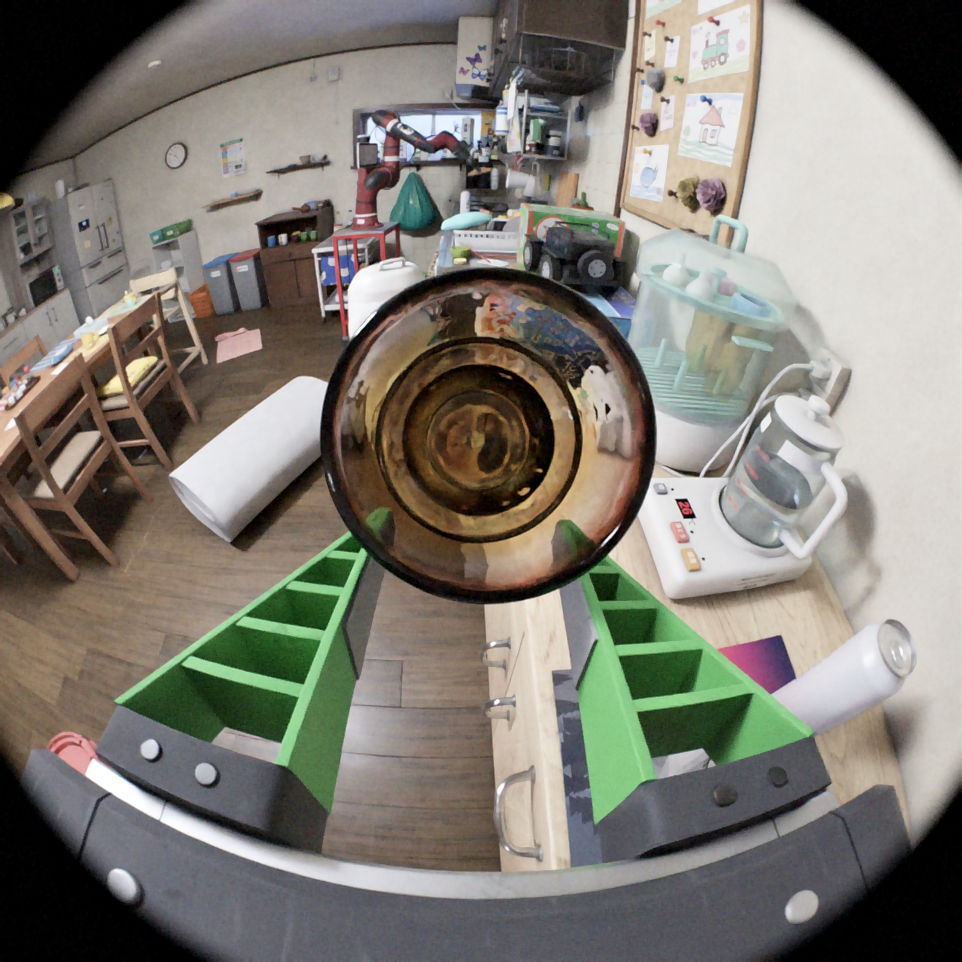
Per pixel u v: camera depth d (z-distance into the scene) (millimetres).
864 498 378
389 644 1193
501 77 1388
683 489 480
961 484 222
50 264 1927
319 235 2842
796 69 273
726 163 540
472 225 1407
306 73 2033
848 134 255
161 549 1340
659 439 548
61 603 1035
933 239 200
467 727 1018
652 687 86
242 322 3032
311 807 52
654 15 534
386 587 1343
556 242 827
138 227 2633
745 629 385
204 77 1580
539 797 329
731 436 499
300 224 3067
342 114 2398
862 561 374
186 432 1900
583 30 729
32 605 971
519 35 777
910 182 197
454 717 1038
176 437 1866
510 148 1653
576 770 285
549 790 274
